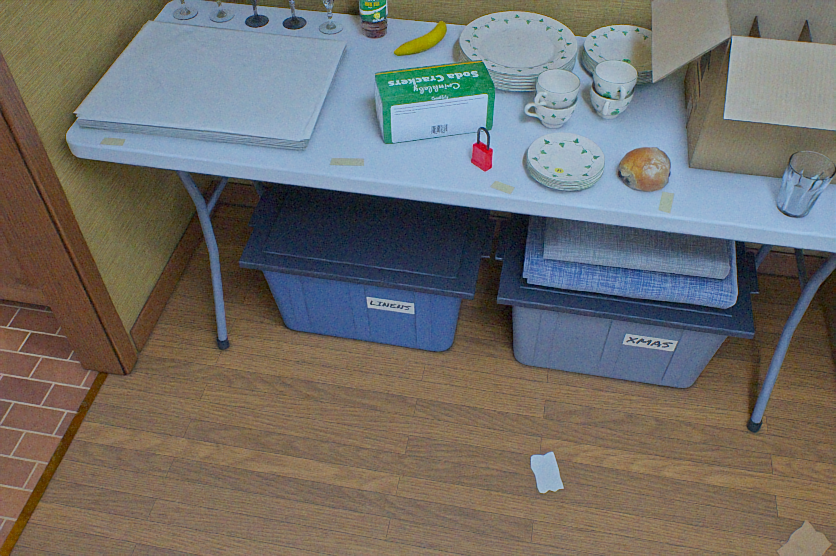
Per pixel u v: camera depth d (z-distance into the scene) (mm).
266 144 1655
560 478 1965
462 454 2011
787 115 1355
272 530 1880
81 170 1837
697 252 1840
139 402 2121
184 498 1936
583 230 1891
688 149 1638
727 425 2062
